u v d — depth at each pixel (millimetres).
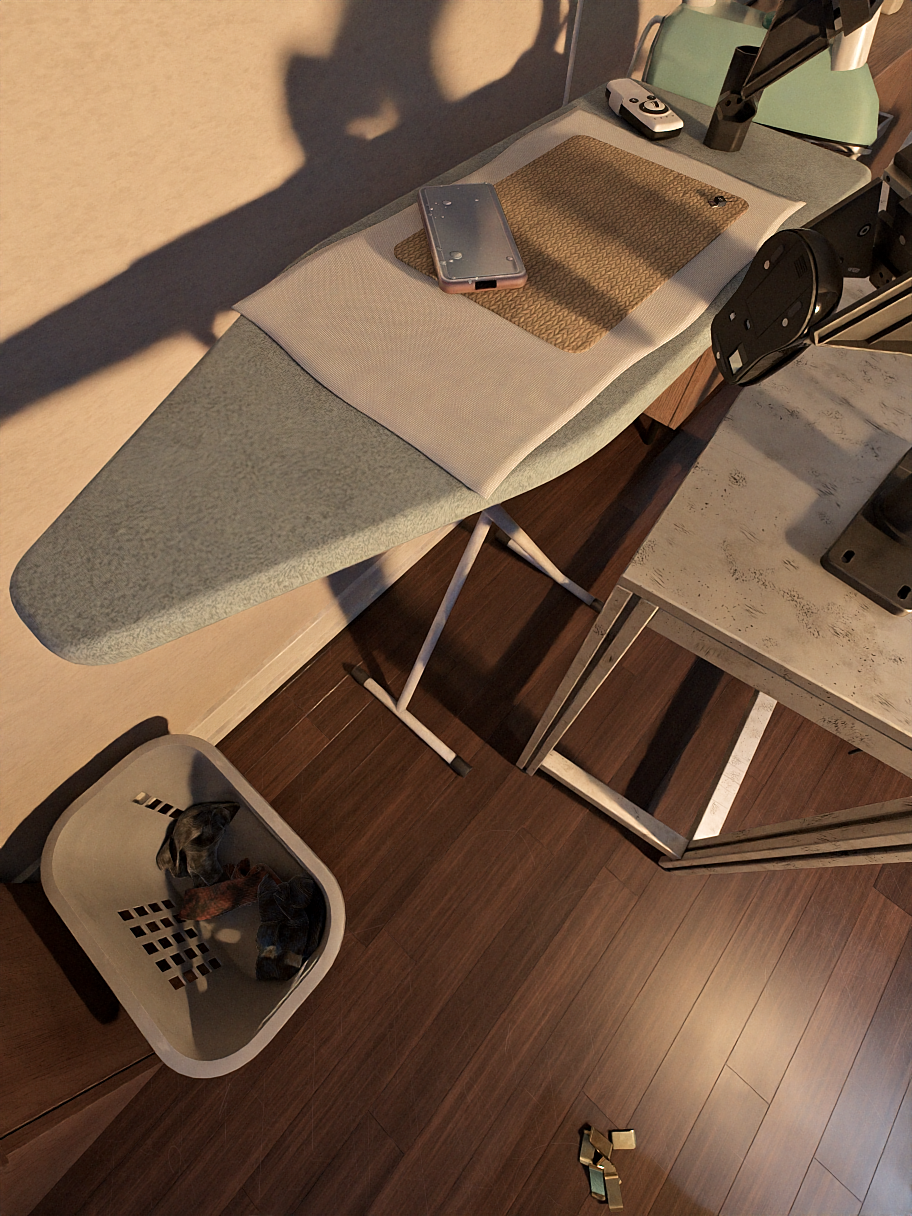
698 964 993
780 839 676
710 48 623
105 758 944
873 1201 852
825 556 451
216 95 487
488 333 443
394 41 577
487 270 460
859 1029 953
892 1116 900
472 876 1053
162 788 974
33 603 325
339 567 362
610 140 593
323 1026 942
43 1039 700
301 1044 930
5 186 420
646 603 457
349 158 618
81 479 607
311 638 1224
